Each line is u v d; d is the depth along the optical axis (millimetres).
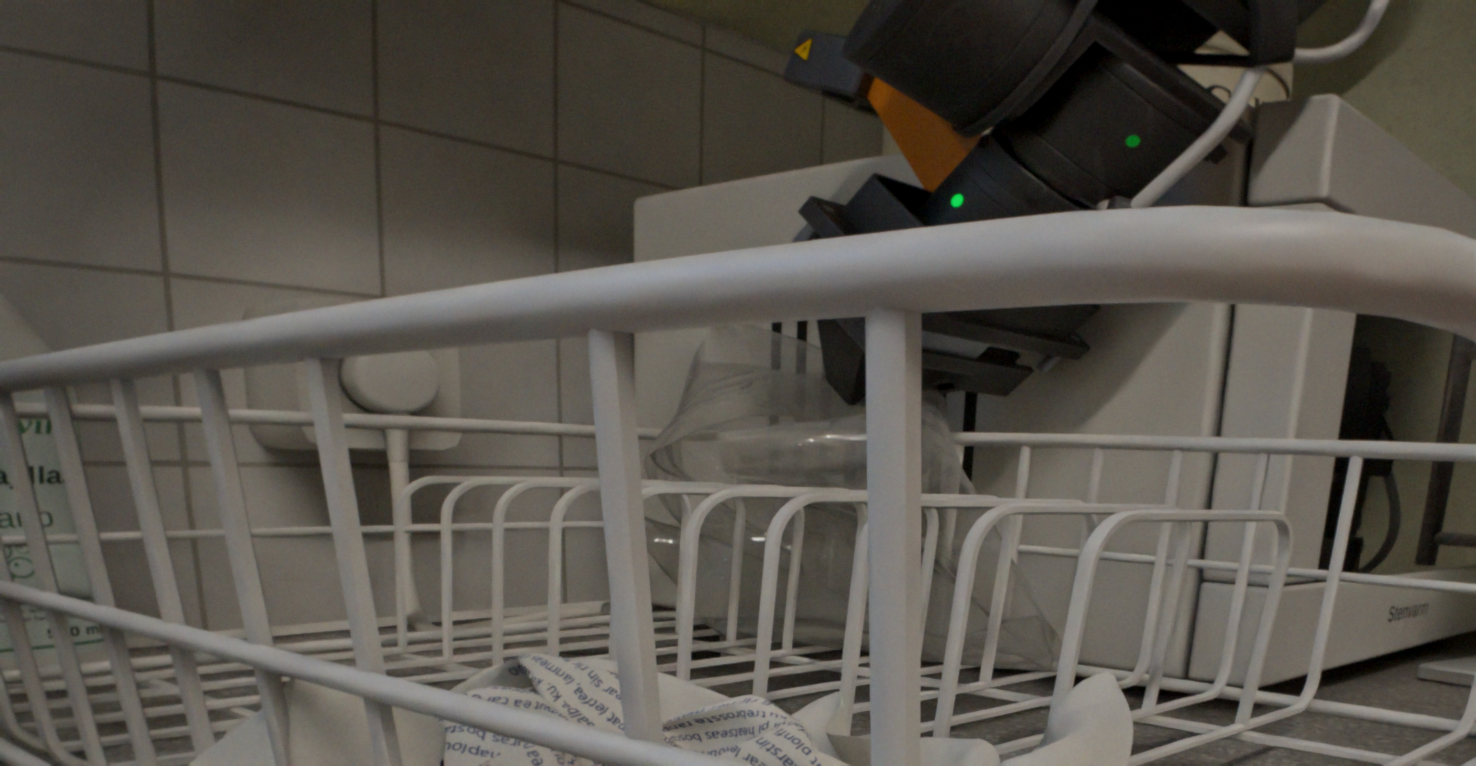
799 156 733
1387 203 428
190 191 486
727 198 546
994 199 370
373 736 144
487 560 651
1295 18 334
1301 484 432
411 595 552
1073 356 446
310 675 145
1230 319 423
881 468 83
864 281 76
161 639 174
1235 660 451
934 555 401
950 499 301
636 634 106
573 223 630
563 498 354
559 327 98
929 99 346
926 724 330
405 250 566
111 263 473
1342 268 64
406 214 561
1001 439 436
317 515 572
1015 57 327
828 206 387
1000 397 484
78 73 440
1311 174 387
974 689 394
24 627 235
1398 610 556
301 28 497
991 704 464
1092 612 484
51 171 445
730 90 680
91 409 356
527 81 585
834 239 79
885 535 85
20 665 237
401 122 545
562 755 203
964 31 320
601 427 99
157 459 510
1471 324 72
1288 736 426
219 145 489
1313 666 381
